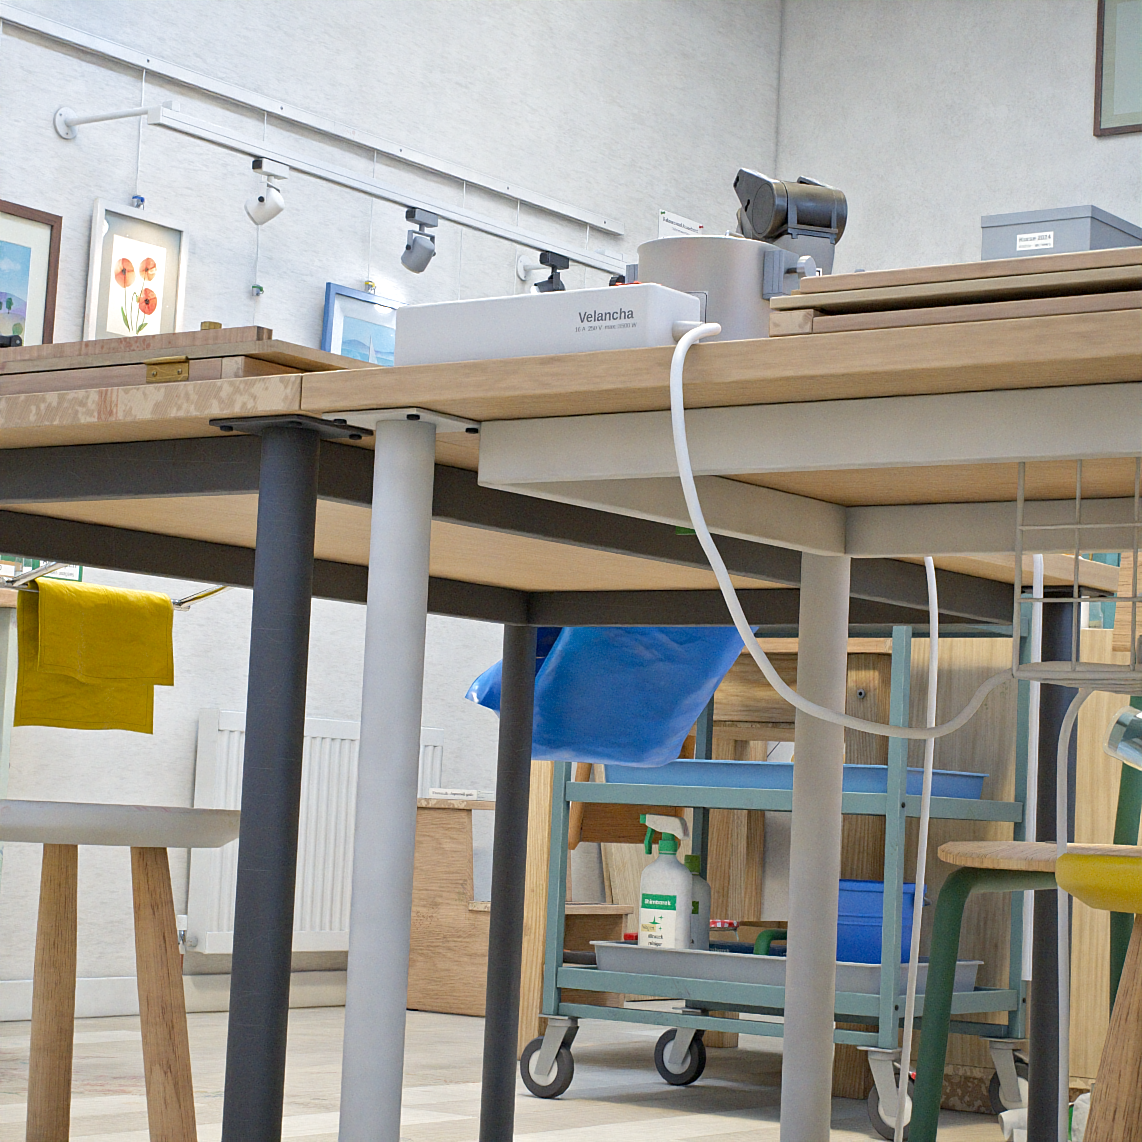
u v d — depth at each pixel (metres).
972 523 2.117
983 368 1.511
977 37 7.518
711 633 3.210
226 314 5.985
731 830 5.603
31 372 1.977
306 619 1.844
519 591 3.160
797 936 2.200
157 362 1.890
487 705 3.287
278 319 6.122
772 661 4.857
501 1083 3.168
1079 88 7.320
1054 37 7.379
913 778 4.230
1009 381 1.550
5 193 5.470
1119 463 1.867
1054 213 6.826
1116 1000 1.561
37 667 2.696
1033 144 7.383
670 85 7.425
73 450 2.023
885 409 1.621
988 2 7.509
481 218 6.213
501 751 3.210
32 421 1.943
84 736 5.620
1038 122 7.381
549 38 6.976
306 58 6.214
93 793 5.638
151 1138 2.062
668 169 7.410
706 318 1.714
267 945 1.814
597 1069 4.971
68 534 2.586
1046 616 2.816
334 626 6.260
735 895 5.610
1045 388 1.561
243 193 6.036
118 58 5.702
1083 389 1.546
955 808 4.229
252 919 1.815
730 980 4.276
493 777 6.736
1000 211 7.421
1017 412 1.569
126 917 5.710
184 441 1.957
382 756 1.765
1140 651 1.972
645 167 7.320
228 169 5.998
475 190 6.715
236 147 5.556
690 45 7.508
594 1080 4.763
